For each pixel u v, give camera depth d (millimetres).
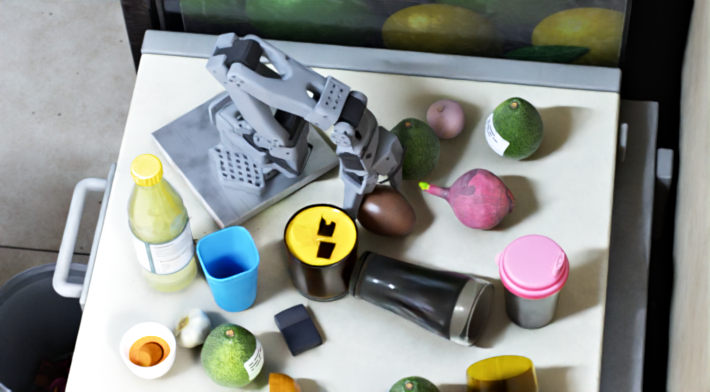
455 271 2344
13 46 3616
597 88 2474
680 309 2252
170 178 2428
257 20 2525
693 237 2155
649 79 3505
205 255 2285
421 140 2346
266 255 2365
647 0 3426
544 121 2451
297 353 2289
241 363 2217
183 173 2411
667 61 3007
